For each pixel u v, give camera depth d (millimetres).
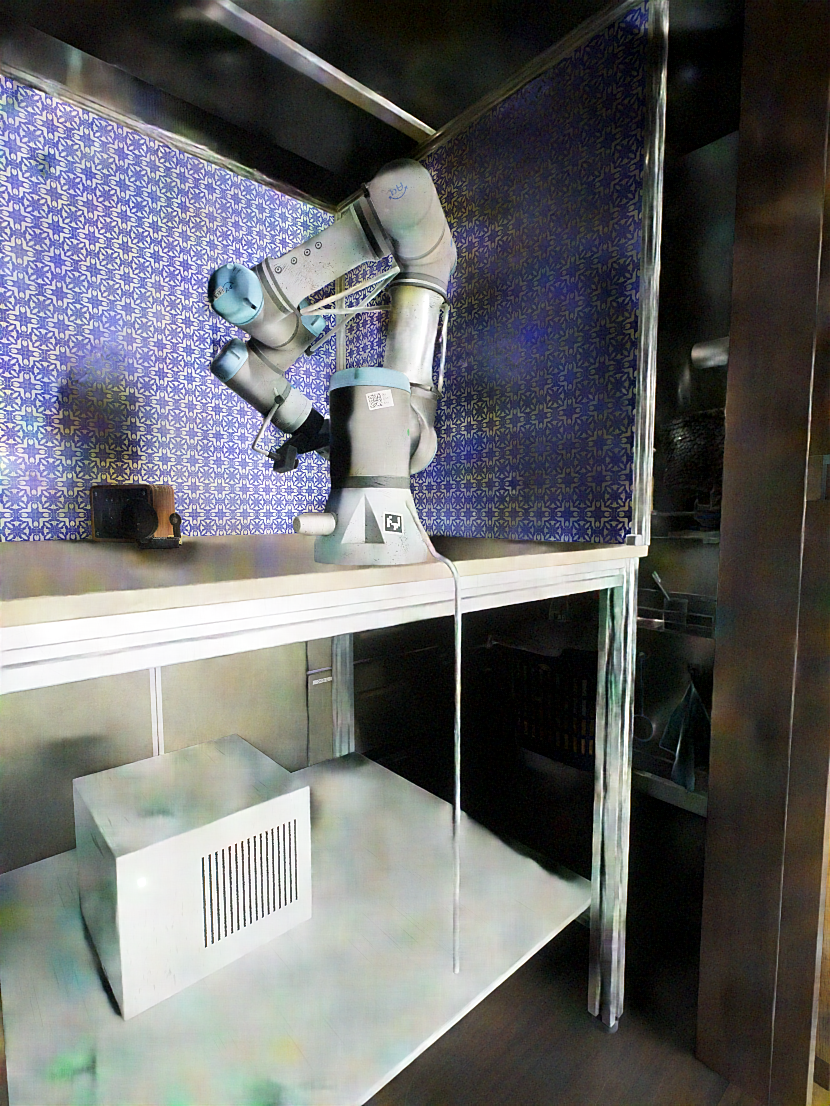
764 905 836
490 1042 956
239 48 1712
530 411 1075
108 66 1769
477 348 1166
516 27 1639
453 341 1217
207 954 812
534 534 1085
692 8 1578
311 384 1480
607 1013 963
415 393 685
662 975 1094
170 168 1214
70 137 1089
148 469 1224
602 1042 956
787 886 816
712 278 2176
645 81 874
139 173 1174
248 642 467
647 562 1777
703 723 1669
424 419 699
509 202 1083
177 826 793
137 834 774
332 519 579
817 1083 884
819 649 769
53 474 1107
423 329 689
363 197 600
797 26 742
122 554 727
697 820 1645
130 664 406
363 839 1155
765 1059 847
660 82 844
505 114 1078
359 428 574
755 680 827
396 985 798
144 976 754
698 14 1597
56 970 825
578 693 1939
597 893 964
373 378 570
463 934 894
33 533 1091
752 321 802
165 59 1752
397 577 558
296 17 1605
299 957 849
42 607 359
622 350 928
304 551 779
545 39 1681
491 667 2381
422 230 603
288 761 1745
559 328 1016
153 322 1211
